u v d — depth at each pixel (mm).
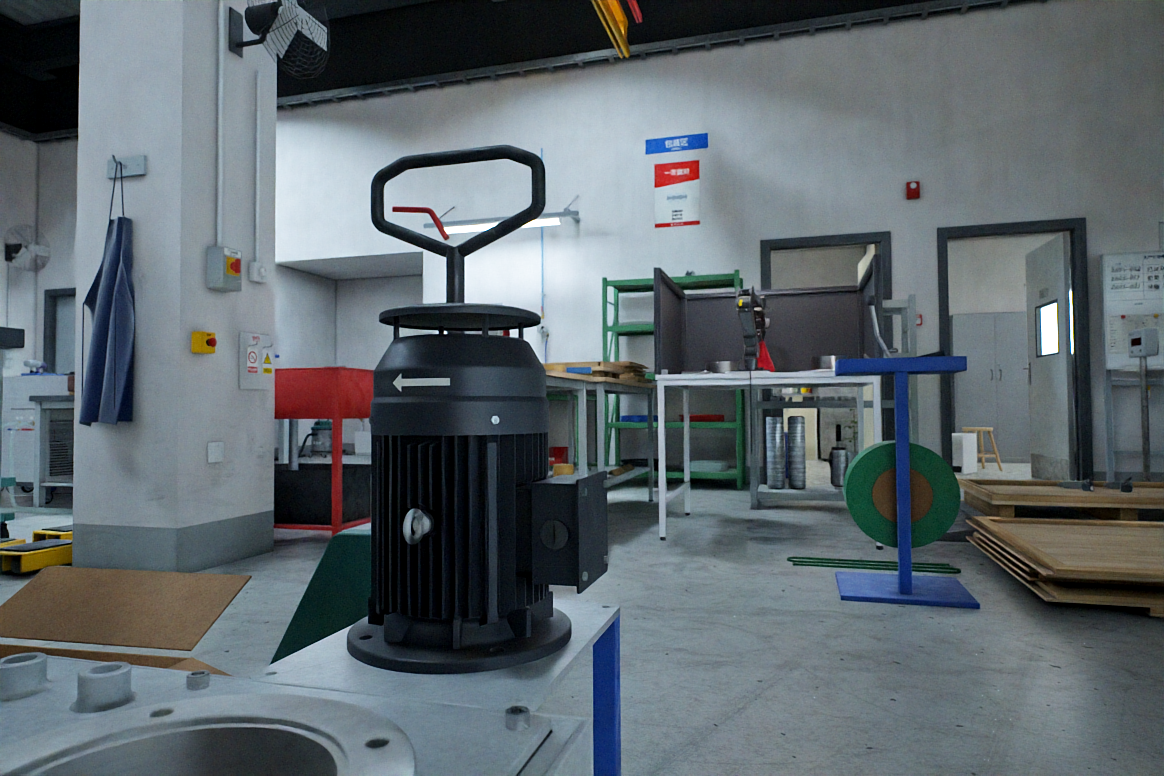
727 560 3285
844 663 1954
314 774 430
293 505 3721
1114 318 5690
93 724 443
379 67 7747
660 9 6915
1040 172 5987
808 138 6505
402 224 7617
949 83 6197
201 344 3099
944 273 6161
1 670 561
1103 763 1398
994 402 8837
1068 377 6003
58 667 628
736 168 6674
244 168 3433
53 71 9034
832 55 6468
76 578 1251
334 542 1317
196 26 3170
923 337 6197
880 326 3522
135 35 3168
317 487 3684
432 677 709
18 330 1511
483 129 7390
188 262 3108
